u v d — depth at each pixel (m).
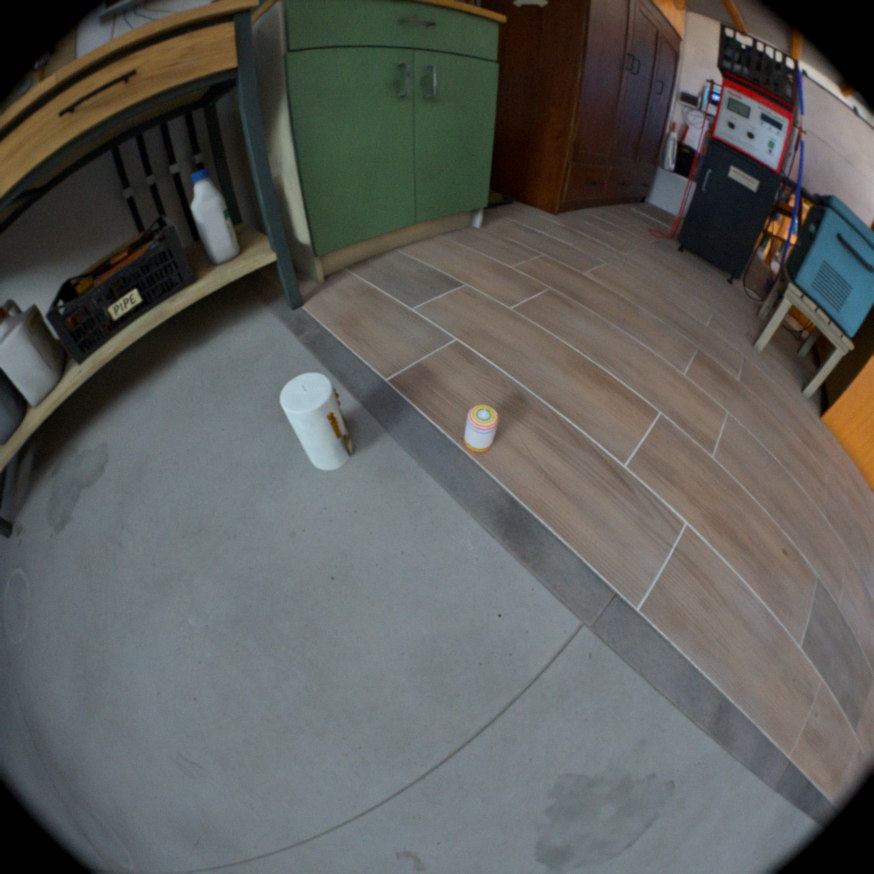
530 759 0.294
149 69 0.151
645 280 0.978
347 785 0.271
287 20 0.245
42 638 0.274
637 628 0.388
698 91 1.516
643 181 1.580
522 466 0.544
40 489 0.470
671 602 0.404
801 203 0.852
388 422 0.593
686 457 0.555
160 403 0.624
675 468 0.541
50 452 0.536
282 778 0.264
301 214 0.702
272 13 0.224
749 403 0.653
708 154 0.780
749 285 1.194
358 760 0.295
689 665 0.341
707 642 0.357
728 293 1.052
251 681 0.343
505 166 1.301
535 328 0.758
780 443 0.579
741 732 0.244
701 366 0.720
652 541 0.464
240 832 0.188
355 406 0.613
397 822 0.240
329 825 0.227
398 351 0.700
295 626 0.396
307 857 0.183
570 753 0.293
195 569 0.427
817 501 0.476
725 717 0.273
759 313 0.946
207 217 0.542
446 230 1.090
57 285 0.537
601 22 0.460
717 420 0.613
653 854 0.141
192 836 0.152
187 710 0.298
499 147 1.240
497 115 1.105
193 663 0.343
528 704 0.341
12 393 0.345
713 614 0.381
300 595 0.421
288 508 0.496
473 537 0.477
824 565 0.380
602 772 0.268
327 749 0.300
